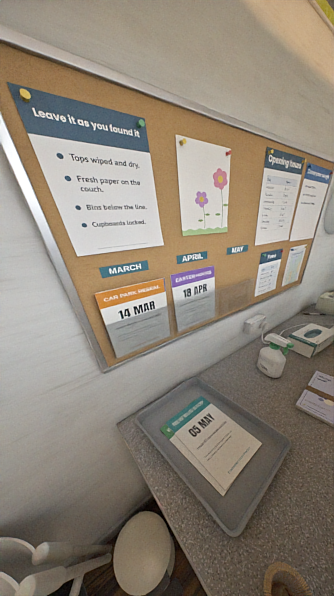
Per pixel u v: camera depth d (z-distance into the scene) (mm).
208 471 439
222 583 305
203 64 331
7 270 283
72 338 384
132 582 599
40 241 293
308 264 976
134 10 256
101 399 496
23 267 293
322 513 371
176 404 614
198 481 426
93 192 296
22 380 359
